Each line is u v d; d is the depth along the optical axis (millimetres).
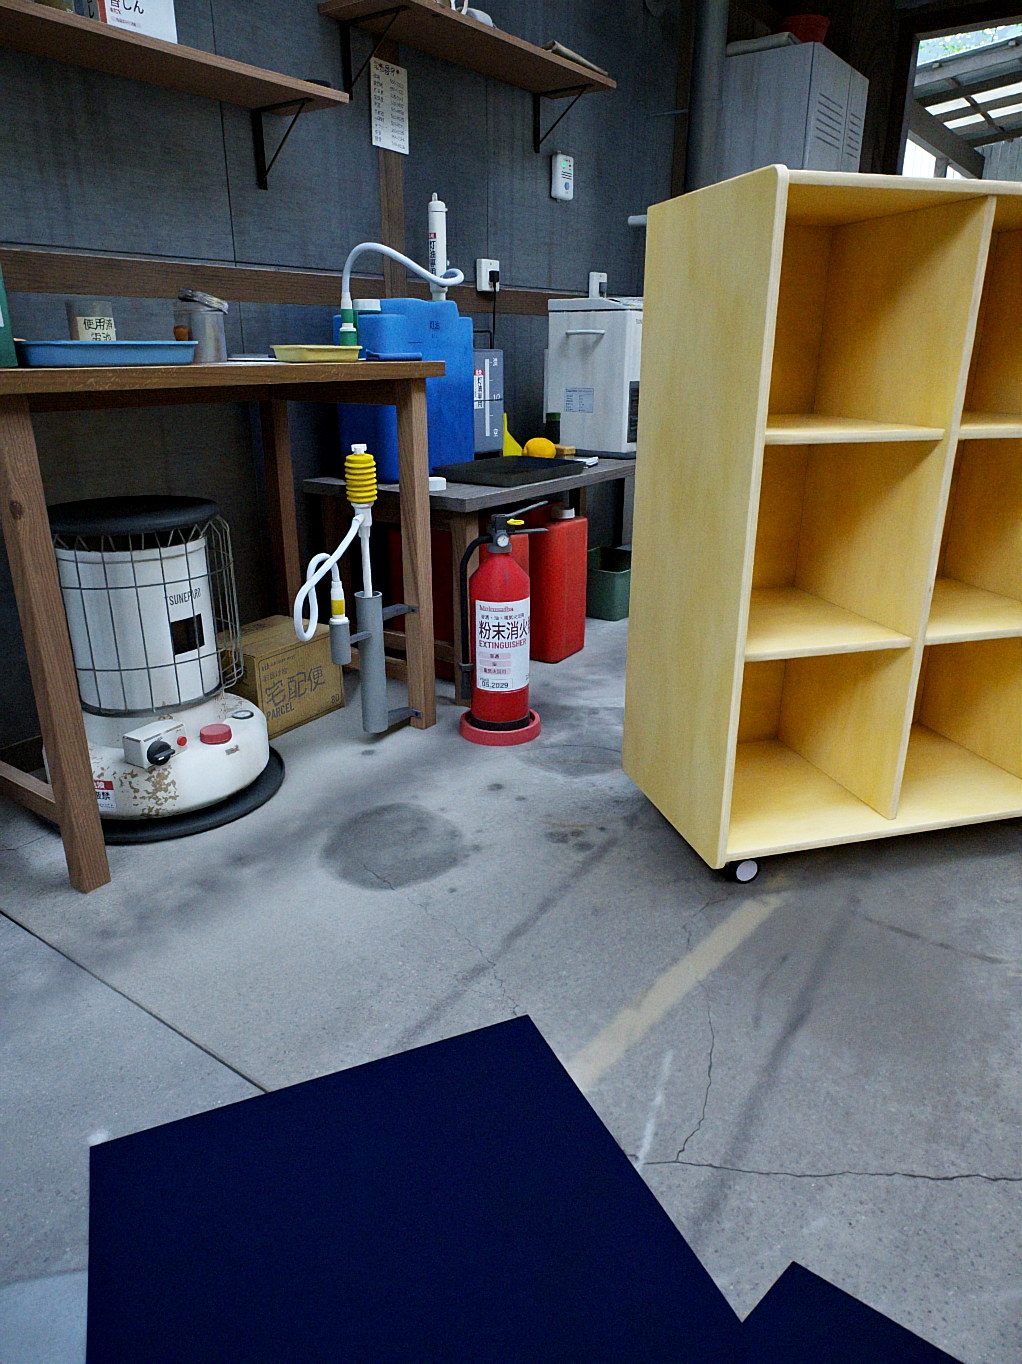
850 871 1497
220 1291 827
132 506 1605
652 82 3171
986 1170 954
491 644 1917
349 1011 1182
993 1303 821
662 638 1490
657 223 1371
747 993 1215
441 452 2279
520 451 2696
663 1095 1050
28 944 1315
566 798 1739
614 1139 987
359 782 1802
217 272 1958
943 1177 946
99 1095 1050
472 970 1260
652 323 1419
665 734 1513
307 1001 1200
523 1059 1096
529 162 2724
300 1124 1004
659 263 1376
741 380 1179
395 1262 853
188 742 1645
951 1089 1058
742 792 1573
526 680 1981
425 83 2330
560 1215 899
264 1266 849
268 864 1517
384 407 2101
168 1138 987
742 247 1148
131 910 1394
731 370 1201
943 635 1400
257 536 2188
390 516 2160
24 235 1635
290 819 1661
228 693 1887
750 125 3289
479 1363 769
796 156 3229
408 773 1840
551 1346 781
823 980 1240
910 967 1266
